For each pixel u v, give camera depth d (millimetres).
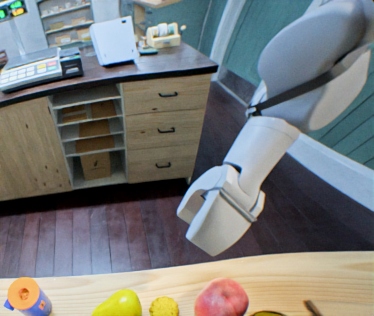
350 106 1147
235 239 287
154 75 988
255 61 1775
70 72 1110
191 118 1165
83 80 1089
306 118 228
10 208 1998
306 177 1317
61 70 1111
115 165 1793
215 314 307
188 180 1580
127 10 3365
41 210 1882
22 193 1848
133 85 1077
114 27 996
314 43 199
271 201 1297
